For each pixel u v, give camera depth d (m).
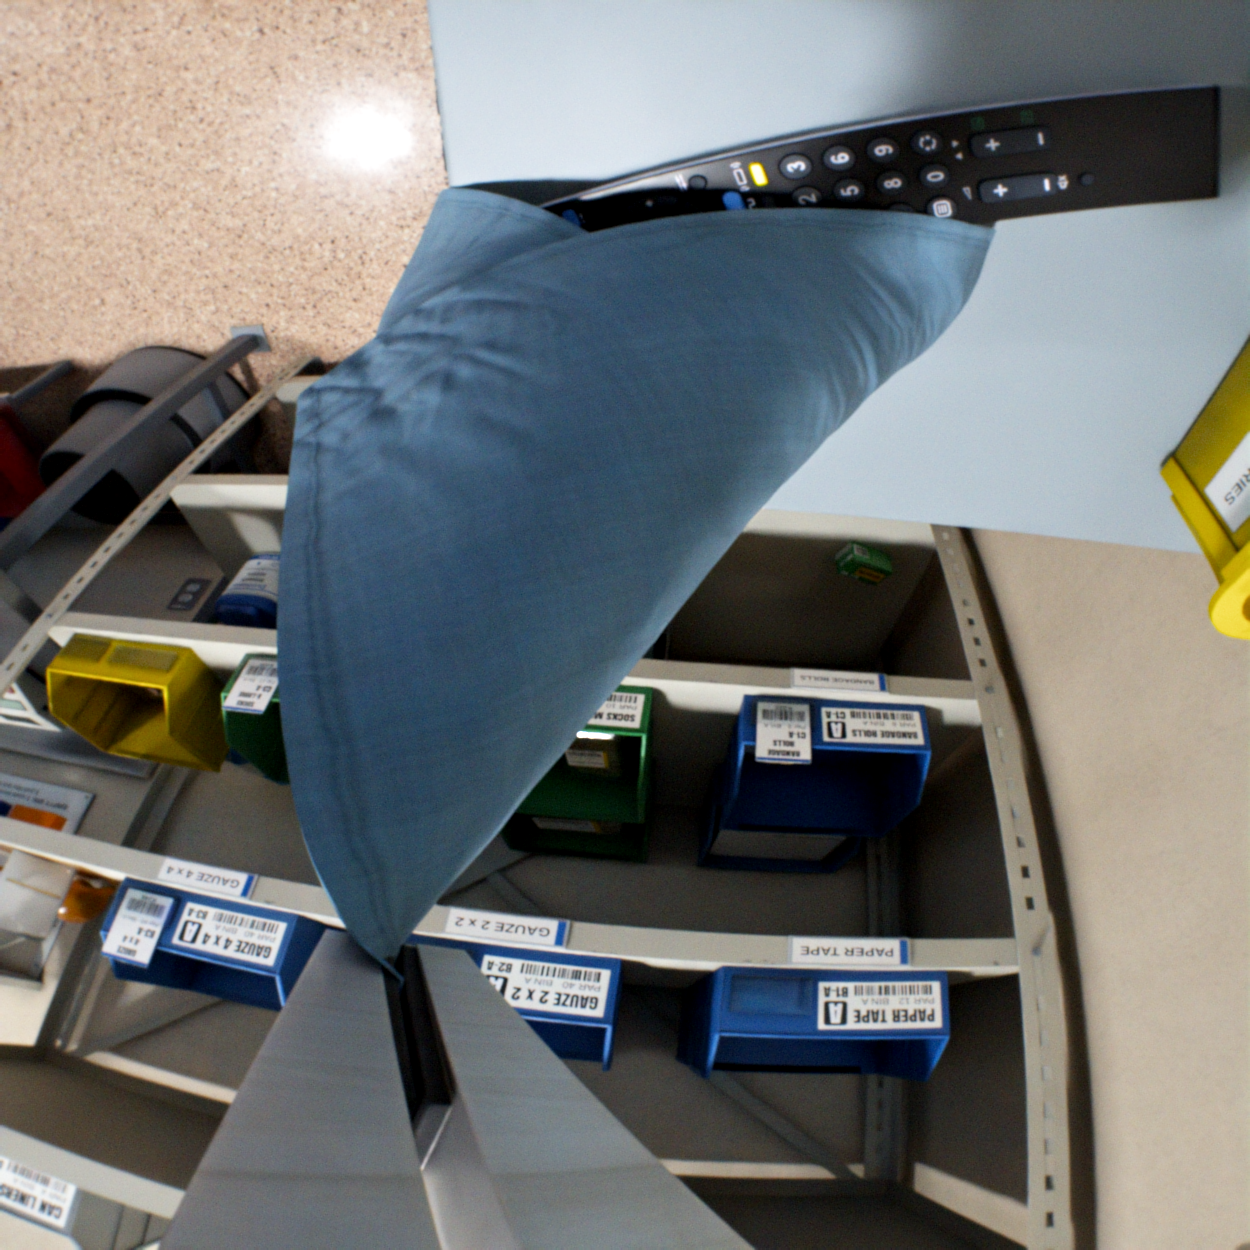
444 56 0.161
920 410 0.273
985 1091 0.617
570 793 0.889
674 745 0.915
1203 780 0.444
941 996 0.534
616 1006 0.597
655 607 0.116
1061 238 0.196
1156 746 0.511
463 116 0.180
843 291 0.171
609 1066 0.540
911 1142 0.739
